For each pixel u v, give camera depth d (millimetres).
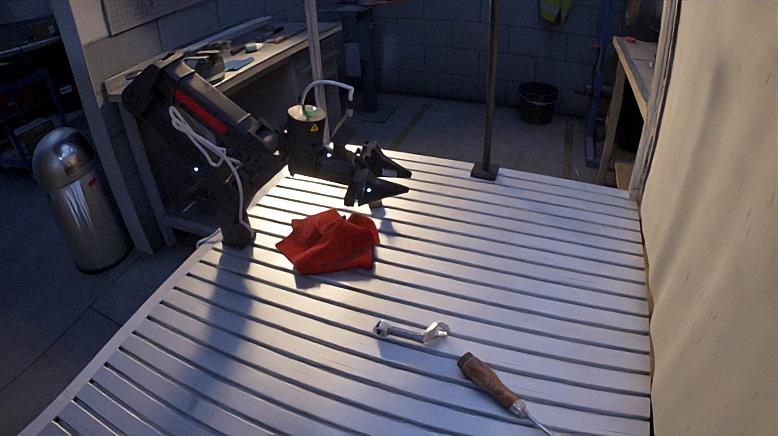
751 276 331
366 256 791
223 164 774
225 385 585
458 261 797
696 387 398
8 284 1879
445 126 3179
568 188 987
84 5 1395
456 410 561
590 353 606
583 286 725
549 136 3016
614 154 2789
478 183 1006
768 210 319
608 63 2957
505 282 744
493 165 1048
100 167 1876
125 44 1656
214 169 750
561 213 900
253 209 954
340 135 672
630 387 546
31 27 4022
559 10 2857
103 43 1539
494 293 724
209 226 1960
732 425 309
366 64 3163
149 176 1898
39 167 1616
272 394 575
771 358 279
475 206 932
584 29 2888
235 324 683
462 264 797
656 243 730
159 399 567
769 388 274
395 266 803
